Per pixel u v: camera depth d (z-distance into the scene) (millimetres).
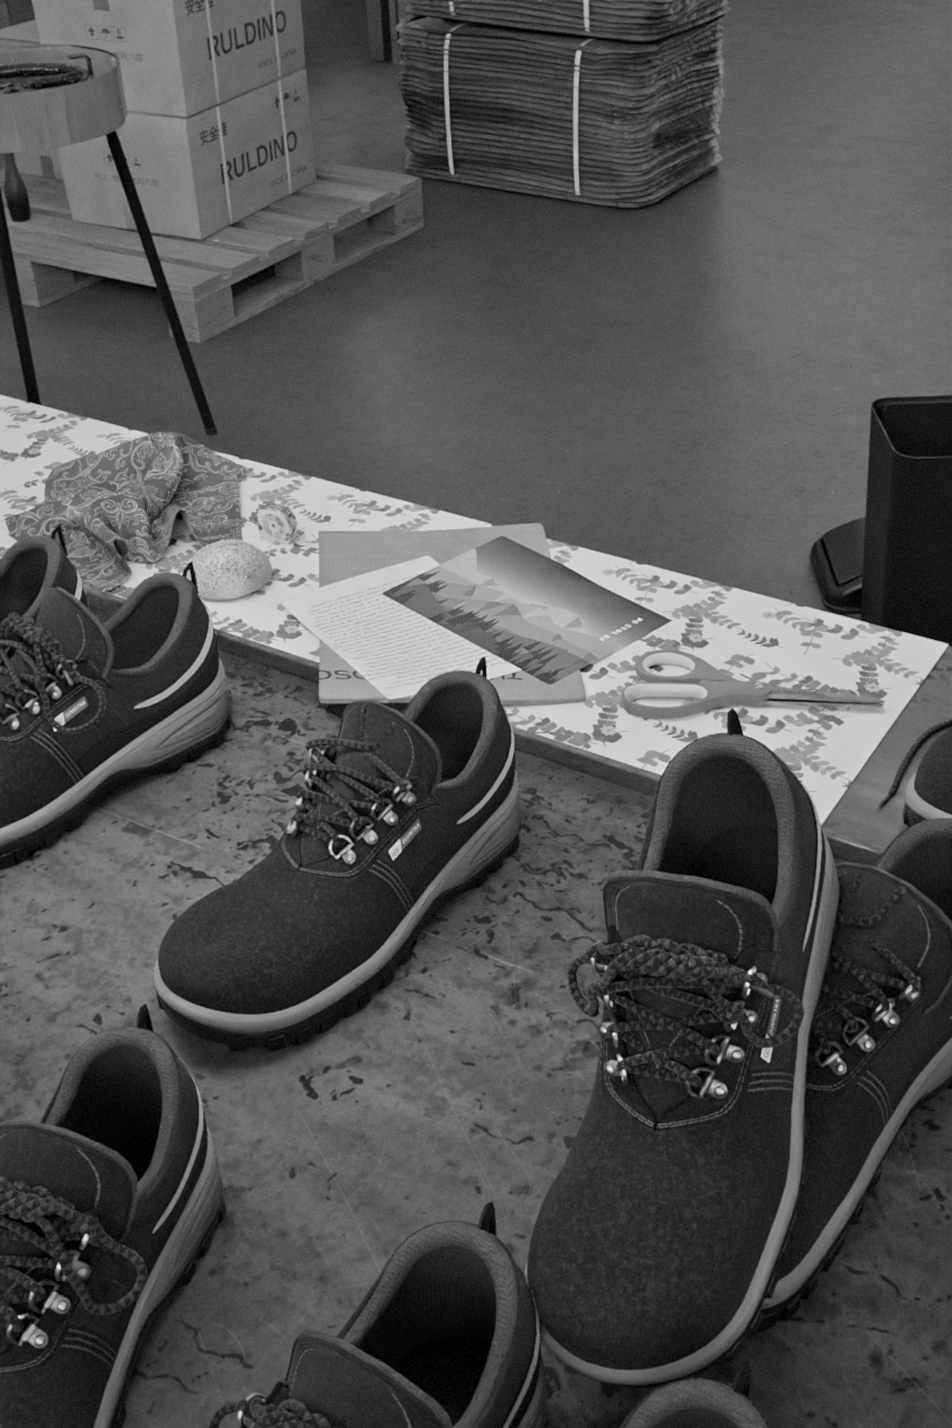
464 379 3692
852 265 4220
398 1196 874
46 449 1682
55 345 3961
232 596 1400
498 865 1090
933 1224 846
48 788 1118
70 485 1582
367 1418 624
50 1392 712
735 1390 637
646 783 1162
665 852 803
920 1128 899
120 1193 744
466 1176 883
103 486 1556
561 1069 945
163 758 1187
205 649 1181
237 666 1322
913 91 5657
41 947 1049
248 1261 843
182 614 1164
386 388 3665
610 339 3859
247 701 1279
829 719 1226
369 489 3246
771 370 3668
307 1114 924
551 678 1279
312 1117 922
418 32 4757
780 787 751
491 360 3779
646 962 697
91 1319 733
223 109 4081
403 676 1275
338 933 963
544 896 1072
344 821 978
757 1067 714
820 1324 800
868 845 1085
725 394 3567
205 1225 838
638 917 715
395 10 6055
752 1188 709
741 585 2876
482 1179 881
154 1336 808
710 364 3710
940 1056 883
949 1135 894
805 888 755
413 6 4723
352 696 1241
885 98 5594
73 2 3939
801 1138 747
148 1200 772
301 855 990
